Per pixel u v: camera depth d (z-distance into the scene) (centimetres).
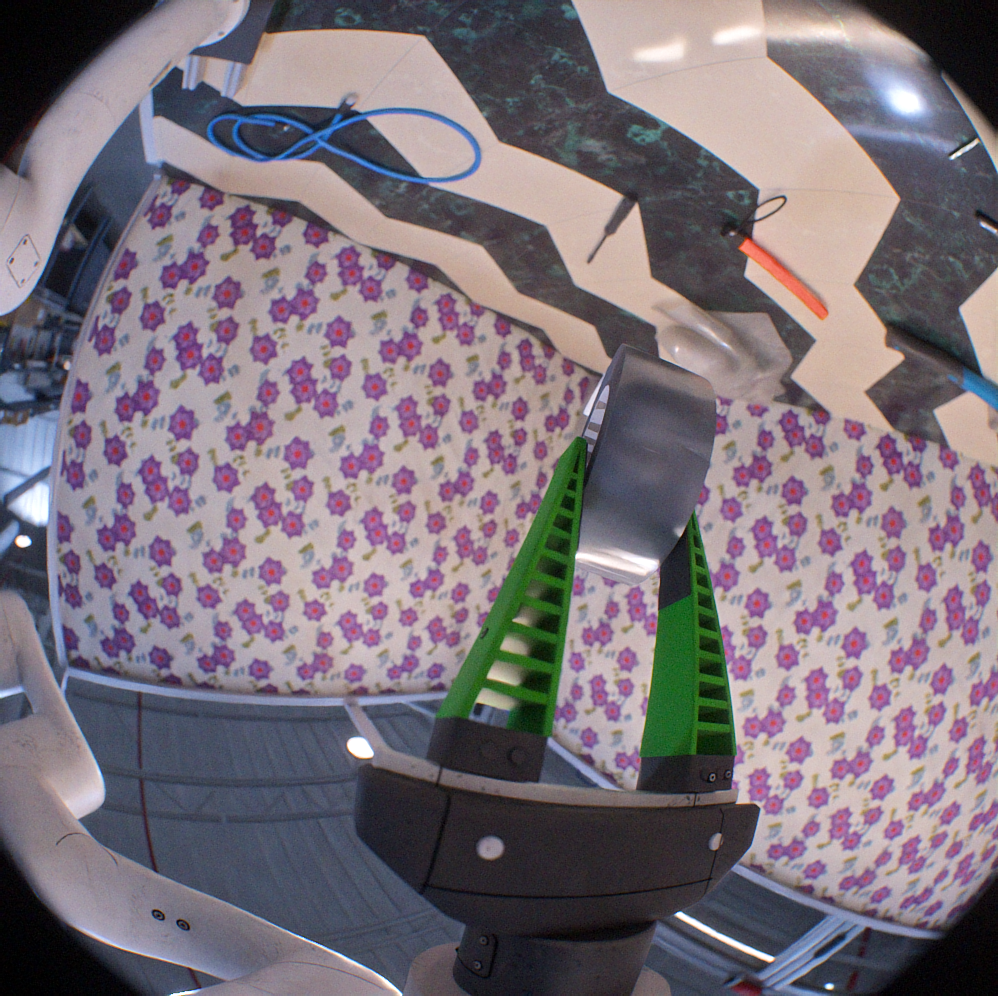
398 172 41.2
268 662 77.3
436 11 13.1
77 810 8.4
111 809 175.7
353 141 34.2
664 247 43.9
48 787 6.4
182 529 60.3
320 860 299.6
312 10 10.2
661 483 13.4
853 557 60.1
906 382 39.3
